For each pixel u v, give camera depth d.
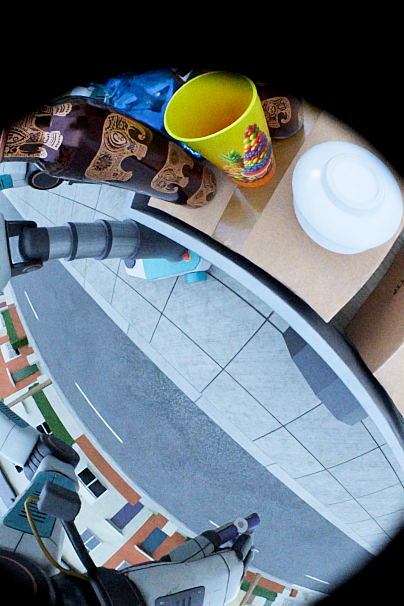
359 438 0.712
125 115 0.055
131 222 0.520
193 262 0.775
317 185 0.074
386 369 0.159
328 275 0.154
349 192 0.060
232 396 1.234
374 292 0.259
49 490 0.070
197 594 0.056
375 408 0.149
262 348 0.964
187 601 0.051
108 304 1.702
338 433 0.806
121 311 1.615
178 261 0.814
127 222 0.512
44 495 0.066
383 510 0.583
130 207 0.262
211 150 0.086
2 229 0.221
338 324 0.365
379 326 0.202
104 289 1.651
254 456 1.334
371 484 0.676
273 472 1.269
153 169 0.106
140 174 0.106
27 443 0.230
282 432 1.079
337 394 0.415
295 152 0.101
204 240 0.247
